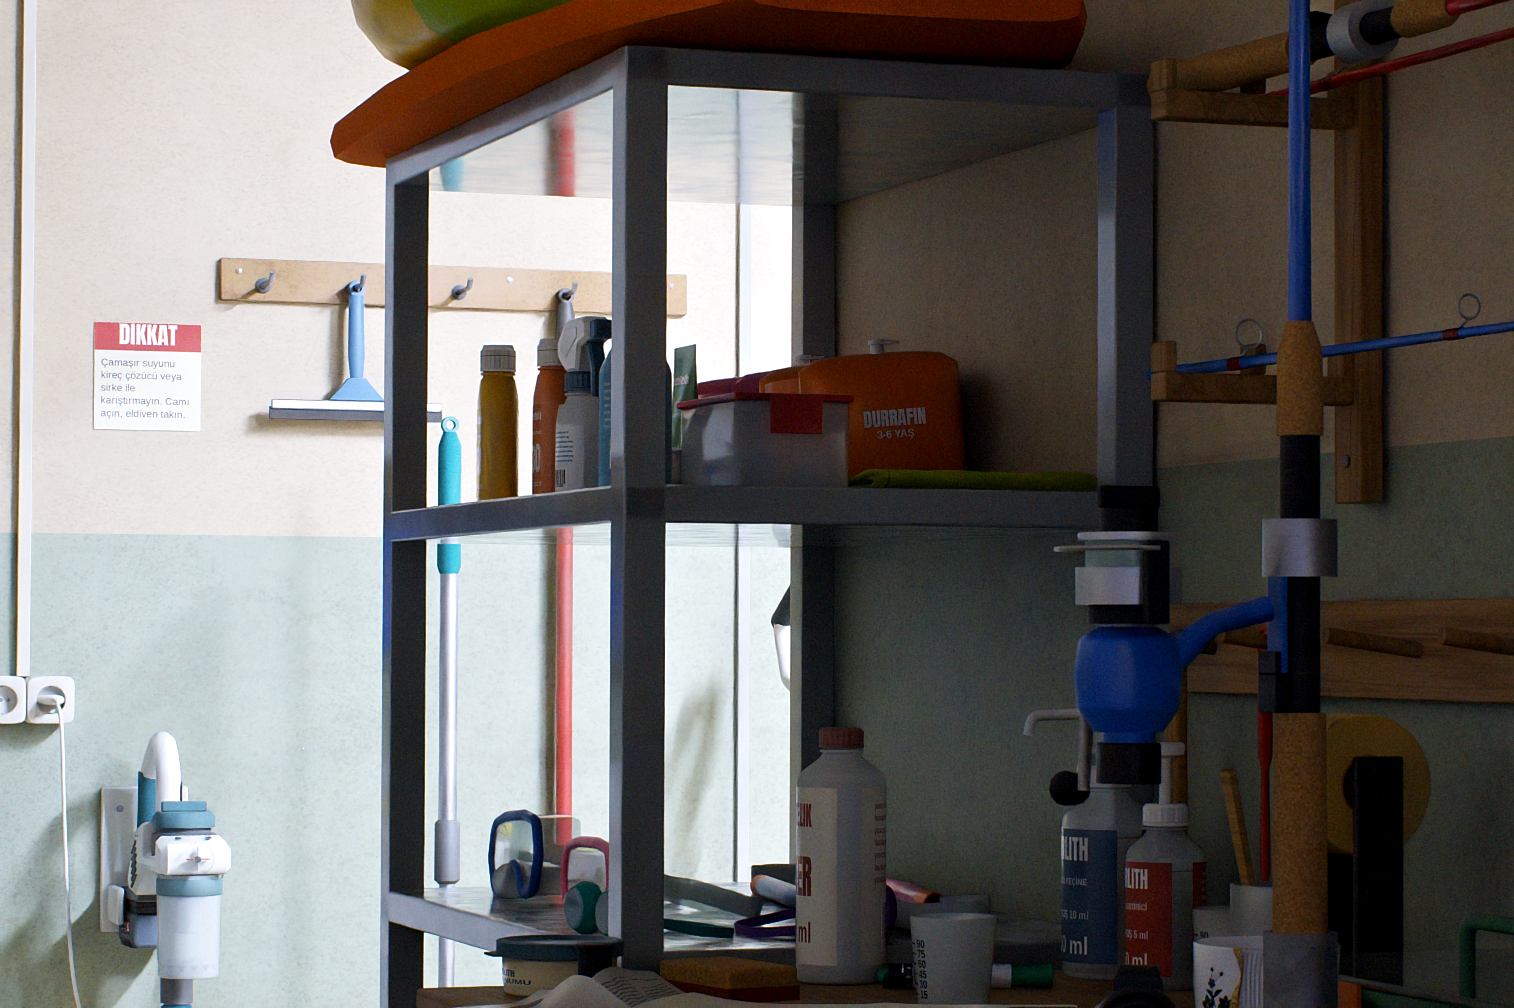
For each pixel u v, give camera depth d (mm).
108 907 5331
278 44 5467
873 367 3400
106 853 5340
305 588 5457
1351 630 2768
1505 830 2606
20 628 5309
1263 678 2017
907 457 3398
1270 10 2953
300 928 5440
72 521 5350
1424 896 2709
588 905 3103
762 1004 2739
